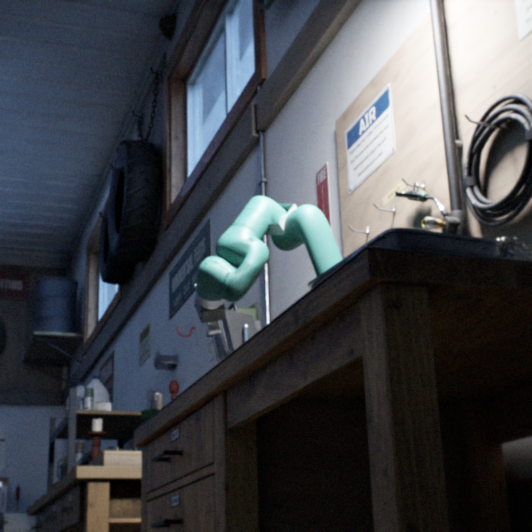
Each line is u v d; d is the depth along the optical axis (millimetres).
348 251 2674
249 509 1639
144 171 5198
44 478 8486
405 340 1087
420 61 2334
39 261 9102
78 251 8710
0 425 8506
